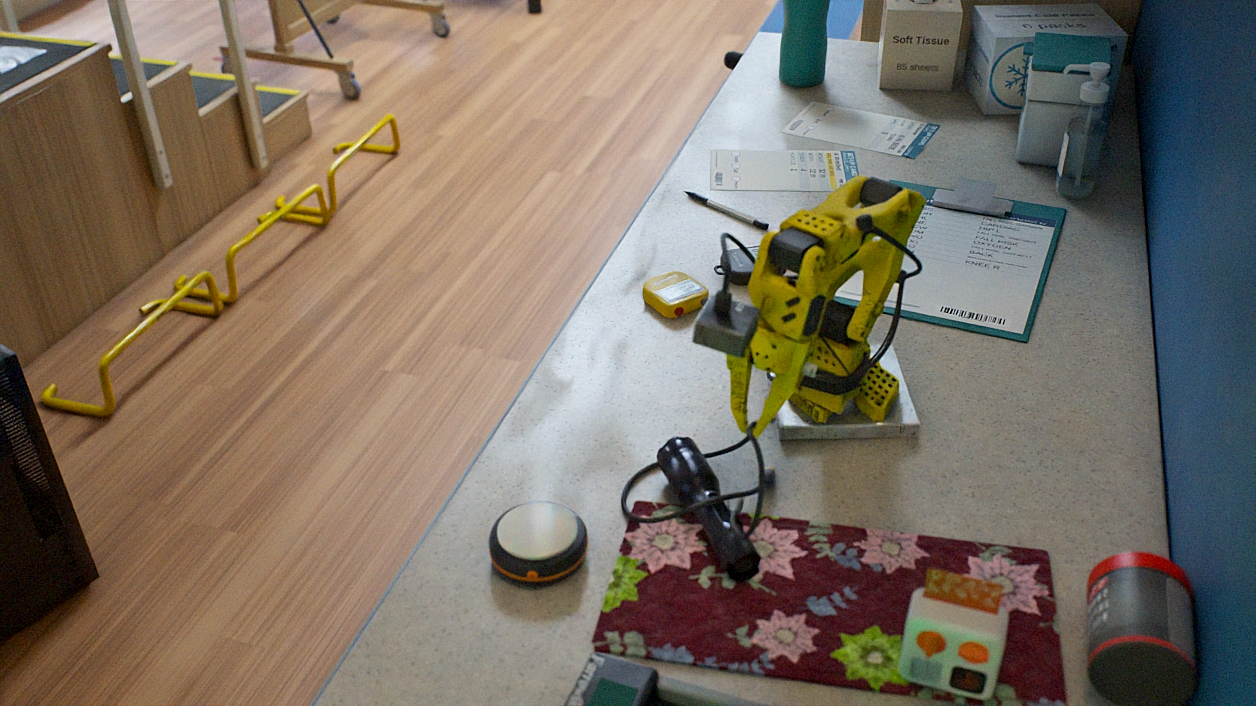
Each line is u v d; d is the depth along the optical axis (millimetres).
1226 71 1145
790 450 1144
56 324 2943
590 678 877
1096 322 1316
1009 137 1718
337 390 2767
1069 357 1262
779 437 1154
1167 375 1187
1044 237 1468
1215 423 942
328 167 3752
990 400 1203
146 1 5149
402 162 3772
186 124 3294
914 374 1242
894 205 1023
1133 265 1416
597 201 3526
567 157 3779
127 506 2447
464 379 2794
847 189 1048
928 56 1835
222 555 2324
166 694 2046
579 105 4122
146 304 3055
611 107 4102
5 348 1972
